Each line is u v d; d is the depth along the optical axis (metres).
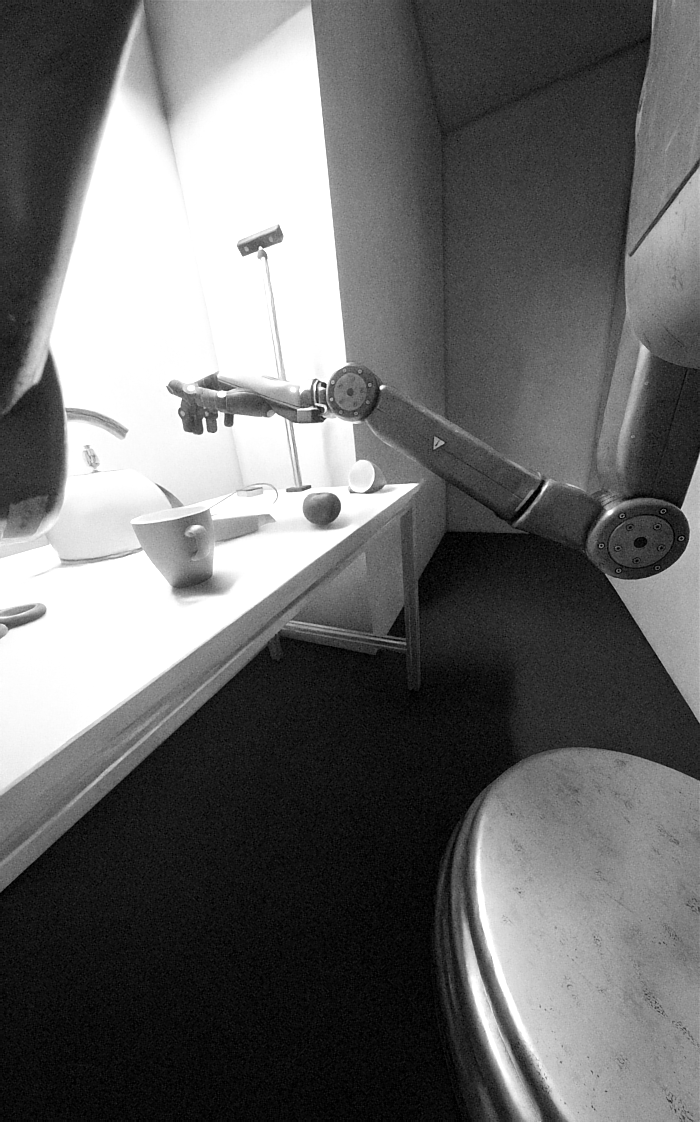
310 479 1.163
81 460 0.779
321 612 1.394
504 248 1.996
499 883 0.425
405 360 1.491
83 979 0.545
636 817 0.476
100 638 0.262
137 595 0.342
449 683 1.166
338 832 0.744
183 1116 0.414
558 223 1.850
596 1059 0.289
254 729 1.059
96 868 0.710
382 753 0.931
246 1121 0.407
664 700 0.980
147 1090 0.435
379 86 1.032
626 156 1.640
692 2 0.148
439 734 0.970
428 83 1.569
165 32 0.805
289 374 1.042
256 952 0.564
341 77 0.811
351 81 0.860
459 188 1.968
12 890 0.679
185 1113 0.416
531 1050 0.300
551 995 0.329
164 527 0.306
